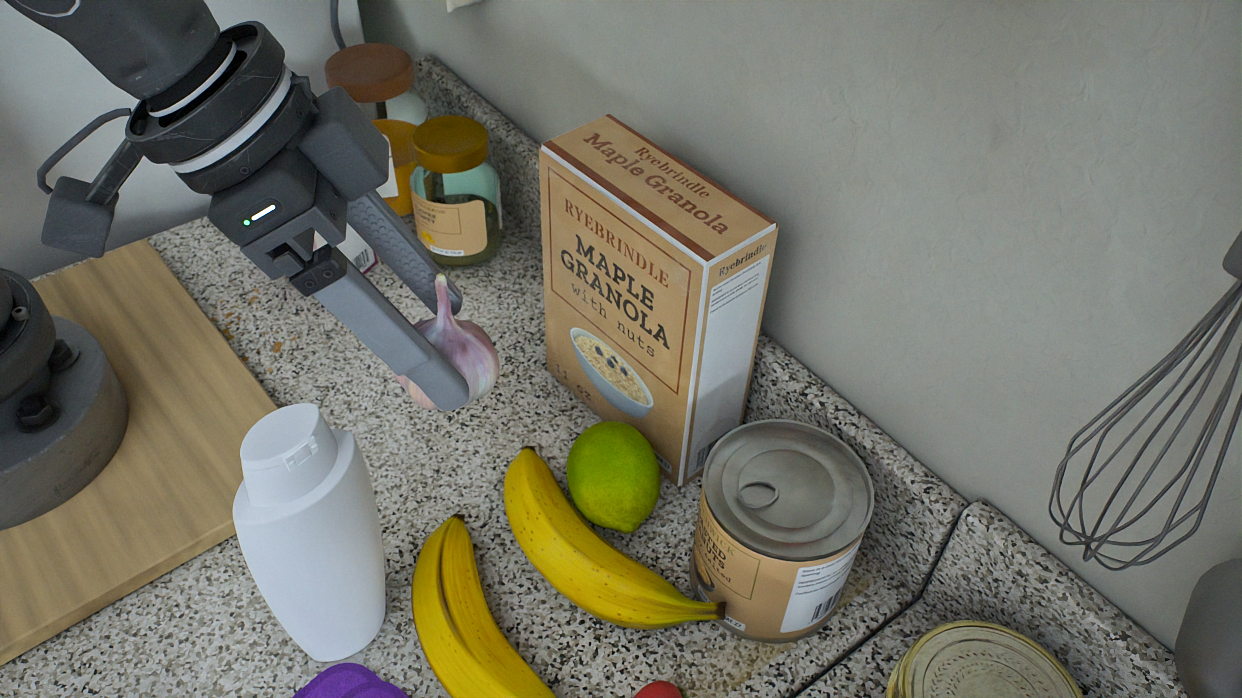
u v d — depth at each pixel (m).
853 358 0.555
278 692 0.521
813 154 0.511
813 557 0.485
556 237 0.592
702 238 0.500
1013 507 0.500
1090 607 0.468
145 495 0.591
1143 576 0.450
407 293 0.748
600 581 0.533
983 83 0.408
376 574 0.513
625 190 0.528
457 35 0.796
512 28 0.716
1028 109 0.396
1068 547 0.481
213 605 0.557
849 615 0.562
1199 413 0.391
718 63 0.542
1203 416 0.390
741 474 0.524
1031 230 0.420
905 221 0.478
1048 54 0.379
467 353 0.484
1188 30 0.333
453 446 0.643
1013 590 0.500
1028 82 0.391
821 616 0.543
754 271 0.522
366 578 0.501
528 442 0.647
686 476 0.616
